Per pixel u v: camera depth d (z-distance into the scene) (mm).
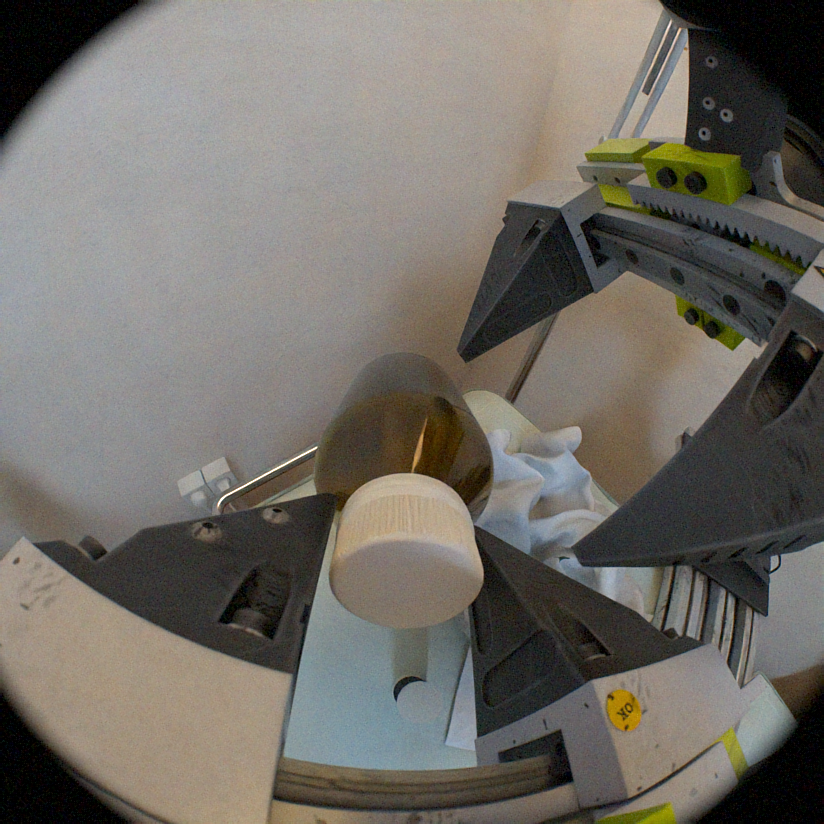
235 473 697
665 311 532
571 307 723
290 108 270
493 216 666
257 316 481
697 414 551
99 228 217
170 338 391
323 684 198
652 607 259
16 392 220
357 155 382
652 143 56
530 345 552
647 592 273
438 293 750
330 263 504
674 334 536
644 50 226
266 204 359
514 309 109
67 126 100
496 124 461
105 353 320
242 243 377
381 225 511
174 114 187
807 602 303
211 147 250
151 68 122
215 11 105
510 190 630
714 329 71
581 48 313
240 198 327
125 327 325
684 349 528
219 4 99
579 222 90
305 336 582
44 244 168
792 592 354
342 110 311
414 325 779
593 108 403
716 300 55
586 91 385
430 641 234
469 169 521
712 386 499
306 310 542
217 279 388
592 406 796
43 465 303
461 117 415
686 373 544
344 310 602
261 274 434
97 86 93
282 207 378
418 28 240
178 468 557
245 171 304
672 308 516
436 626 243
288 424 718
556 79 409
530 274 101
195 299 384
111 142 158
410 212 526
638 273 99
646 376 633
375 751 163
